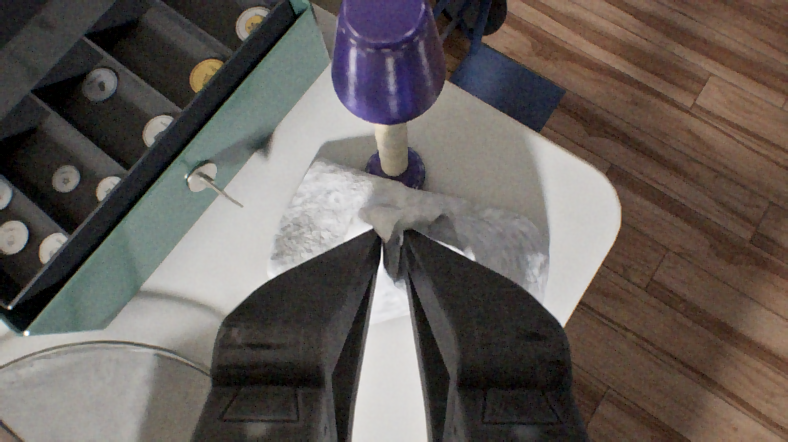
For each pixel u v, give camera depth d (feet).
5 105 0.930
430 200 0.896
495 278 0.307
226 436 0.210
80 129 0.861
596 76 3.596
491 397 0.228
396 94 0.497
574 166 0.958
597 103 3.546
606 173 3.419
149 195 0.786
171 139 0.838
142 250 0.870
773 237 3.244
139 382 0.913
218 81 0.848
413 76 0.482
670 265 3.244
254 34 0.851
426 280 0.312
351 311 0.302
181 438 0.885
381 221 0.428
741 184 3.341
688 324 3.150
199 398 0.900
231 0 0.953
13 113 0.856
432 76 0.507
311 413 0.221
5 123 0.855
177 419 0.893
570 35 3.688
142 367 0.919
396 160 0.820
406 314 0.821
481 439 0.209
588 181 0.949
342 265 0.337
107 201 0.798
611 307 3.205
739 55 3.563
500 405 0.224
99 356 0.930
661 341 3.136
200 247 0.968
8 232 0.861
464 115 0.998
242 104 0.849
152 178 0.861
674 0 3.701
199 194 0.916
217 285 0.947
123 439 0.891
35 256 0.854
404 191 0.886
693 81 3.538
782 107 3.450
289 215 0.952
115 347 0.869
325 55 0.996
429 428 0.334
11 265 0.853
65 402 0.913
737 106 3.473
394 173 0.880
